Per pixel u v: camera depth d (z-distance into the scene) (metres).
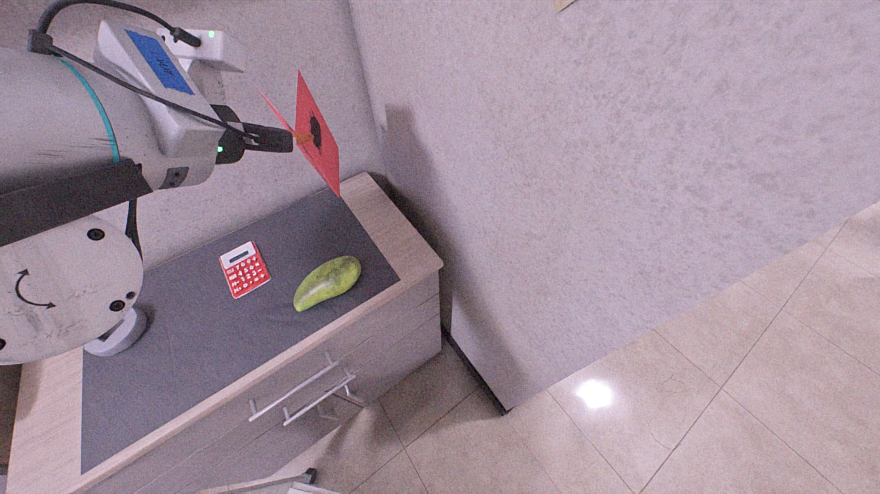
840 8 0.132
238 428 0.614
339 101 0.646
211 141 0.236
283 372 0.566
